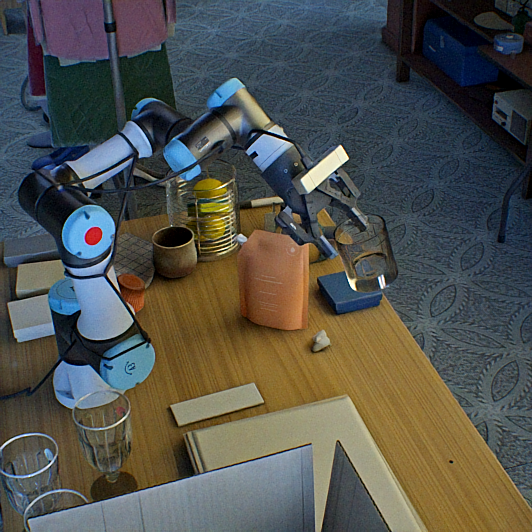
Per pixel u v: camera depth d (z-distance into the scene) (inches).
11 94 197.00
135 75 131.01
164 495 36.73
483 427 108.55
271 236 65.81
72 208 50.69
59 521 35.67
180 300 72.67
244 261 67.90
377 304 71.27
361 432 58.03
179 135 53.98
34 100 193.93
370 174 162.16
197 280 74.94
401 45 192.25
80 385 61.53
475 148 169.49
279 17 234.26
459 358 119.27
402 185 158.48
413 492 55.37
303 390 63.35
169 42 221.15
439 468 56.94
